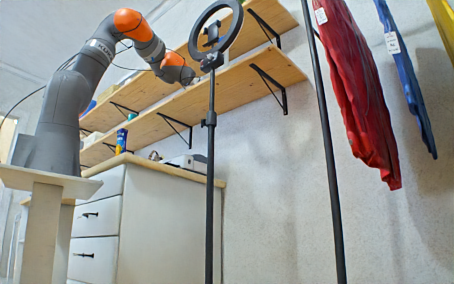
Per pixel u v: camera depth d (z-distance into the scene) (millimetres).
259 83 1434
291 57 1502
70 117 990
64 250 1987
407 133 1022
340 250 766
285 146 1377
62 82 986
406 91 544
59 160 915
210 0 2206
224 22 1508
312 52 1013
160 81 2012
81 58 1127
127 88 2082
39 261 827
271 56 1241
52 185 924
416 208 933
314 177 1234
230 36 1127
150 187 1213
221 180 1588
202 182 1447
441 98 964
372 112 790
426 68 1027
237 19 1125
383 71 1147
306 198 1231
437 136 945
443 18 648
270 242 1284
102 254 1072
